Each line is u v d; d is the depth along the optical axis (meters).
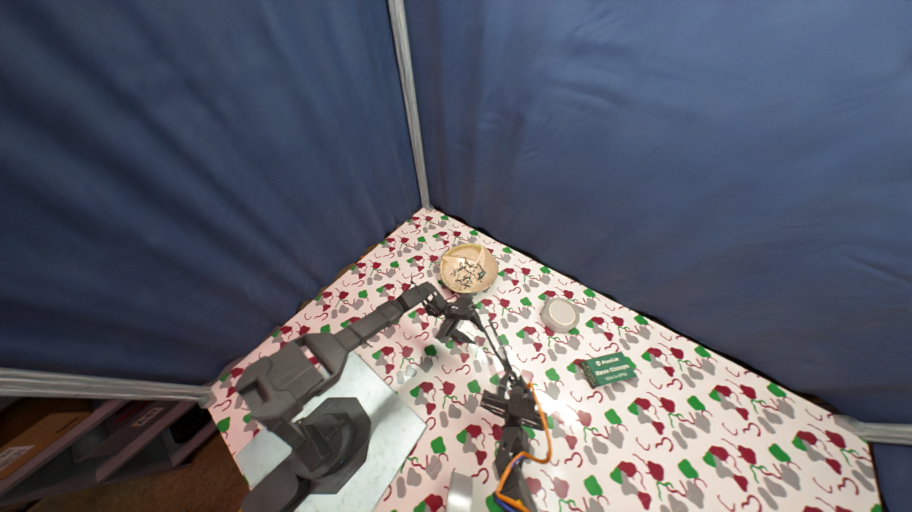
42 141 0.324
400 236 1.034
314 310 0.835
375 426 0.611
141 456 1.121
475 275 0.886
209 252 0.545
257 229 0.601
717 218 0.490
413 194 1.062
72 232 0.377
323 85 0.563
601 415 0.618
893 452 0.531
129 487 1.218
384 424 0.613
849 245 0.402
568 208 0.687
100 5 0.310
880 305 0.423
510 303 0.821
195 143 0.435
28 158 0.317
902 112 0.295
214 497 1.182
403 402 0.641
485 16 0.497
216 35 0.394
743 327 0.605
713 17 0.330
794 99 0.334
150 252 0.456
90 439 0.965
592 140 0.536
